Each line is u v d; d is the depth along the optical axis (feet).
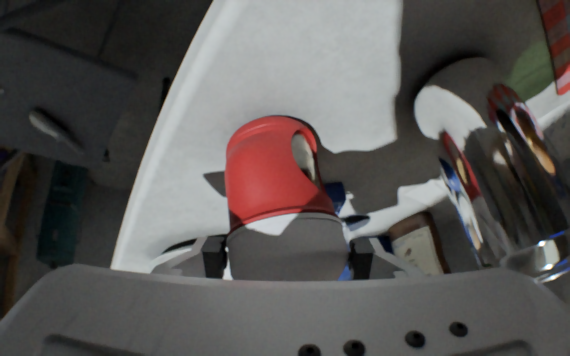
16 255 3.232
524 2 0.337
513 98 0.370
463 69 0.418
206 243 0.442
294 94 0.499
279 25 0.369
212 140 0.577
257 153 0.448
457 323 0.220
